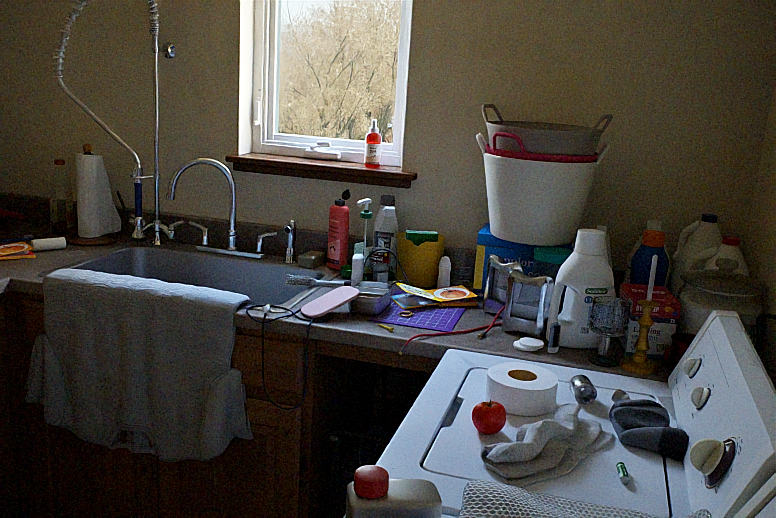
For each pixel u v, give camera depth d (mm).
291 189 2587
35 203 2861
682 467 1345
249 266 2536
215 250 2591
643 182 2270
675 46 2166
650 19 2168
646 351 1866
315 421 2090
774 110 2062
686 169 2229
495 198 2131
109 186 2670
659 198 2268
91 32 2665
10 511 2331
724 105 2165
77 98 2493
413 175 2419
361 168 2470
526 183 2045
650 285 1760
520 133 2020
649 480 1295
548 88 2286
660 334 1852
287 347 2007
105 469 2265
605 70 2231
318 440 2136
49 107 2778
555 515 1125
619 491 1254
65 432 2276
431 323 2026
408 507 877
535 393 1496
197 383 2087
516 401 1502
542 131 1993
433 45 2351
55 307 2165
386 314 2076
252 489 2135
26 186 2882
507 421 1480
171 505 2225
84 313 2139
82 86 2721
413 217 2490
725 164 2198
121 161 2745
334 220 2449
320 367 2074
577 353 1880
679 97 2192
